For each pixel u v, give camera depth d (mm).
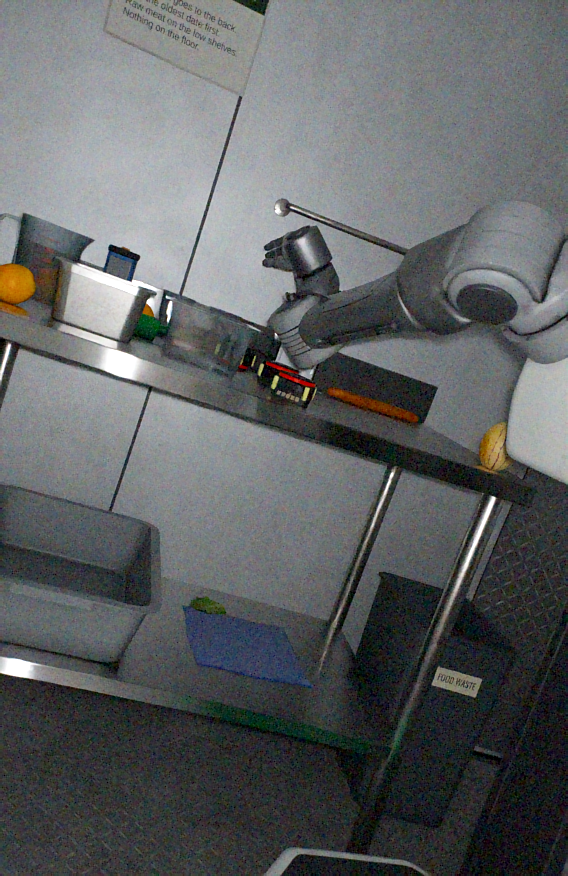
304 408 1347
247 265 1833
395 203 1855
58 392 1831
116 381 1846
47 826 1446
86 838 1448
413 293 895
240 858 1532
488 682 1778
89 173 1736
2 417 1825
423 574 2093
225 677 1535
